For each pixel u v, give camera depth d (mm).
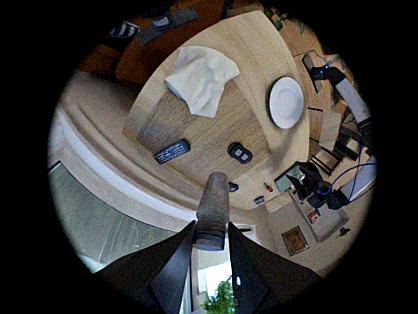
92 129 144
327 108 730
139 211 261
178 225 364
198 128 277
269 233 1247
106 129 216
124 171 229
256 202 682
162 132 269
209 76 163
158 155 296
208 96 193
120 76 180
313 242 584
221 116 260
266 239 924
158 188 323
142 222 248
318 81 131
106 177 183
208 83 173
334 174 898
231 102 234
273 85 196
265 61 146
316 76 111
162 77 167
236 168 399
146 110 217
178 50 122
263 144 334
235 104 238
